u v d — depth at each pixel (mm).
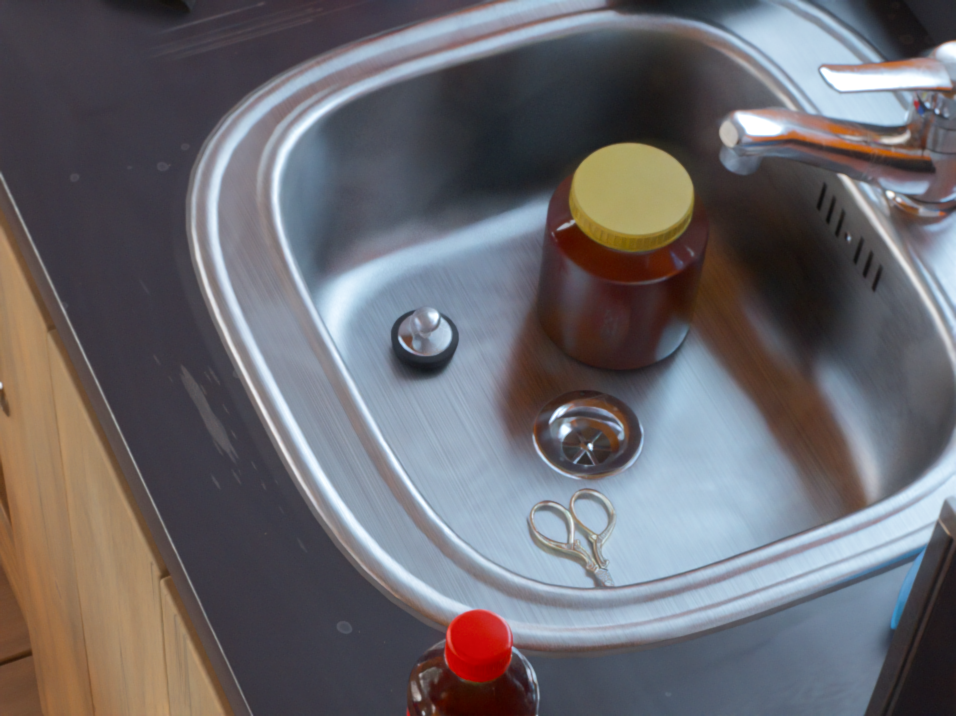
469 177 1717
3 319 1710
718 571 1419
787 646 1399
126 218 1545
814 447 1656
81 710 2010
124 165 1568
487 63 1639
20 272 1585
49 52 1617
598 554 1600
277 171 1566
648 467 1646
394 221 1715
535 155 1727
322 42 1631
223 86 1607
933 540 1144
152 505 1435
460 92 1648
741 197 1708
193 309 1509
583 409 1674
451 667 1165
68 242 1533
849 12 1666
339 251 1701
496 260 1730
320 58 1619
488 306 1709
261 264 1528
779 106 1627
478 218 1737
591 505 1627
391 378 1672
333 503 1433
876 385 1623
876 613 1413
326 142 1615
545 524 1616
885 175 1513
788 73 1632
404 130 1653
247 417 1468
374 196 1688
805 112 1473
